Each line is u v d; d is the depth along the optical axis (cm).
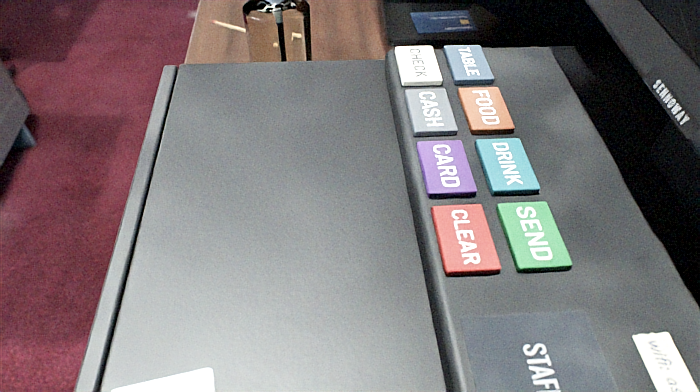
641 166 34.7
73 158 178.9
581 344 26.1
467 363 25.4
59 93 202.2
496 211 31.8
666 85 26.5
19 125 173.2
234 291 30.8
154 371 27.6
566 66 42.1
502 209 31.1
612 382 24.9
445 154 34.1
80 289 145.0
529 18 52.8
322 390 27.1
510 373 25.0
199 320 29.6
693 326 27.0
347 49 66.6
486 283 28.4
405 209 35.3
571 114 38.1
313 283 31.3
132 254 32.9
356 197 36.0
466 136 36.3
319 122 41.0
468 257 28.7
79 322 138.3
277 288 31.1
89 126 190.0
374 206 35.5
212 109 41.8
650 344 26.2
